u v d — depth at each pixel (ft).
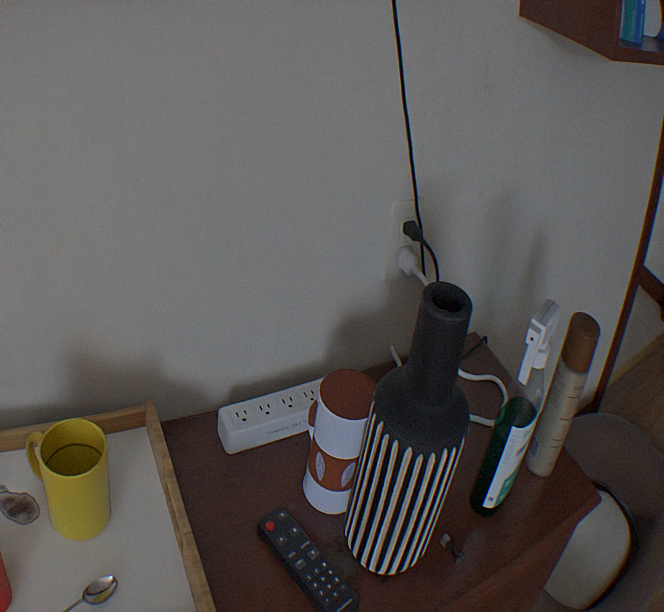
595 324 1.845
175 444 2.665
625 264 3.427
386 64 2.432
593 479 3.482
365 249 2.753
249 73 2.347
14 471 2.442
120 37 2.215
